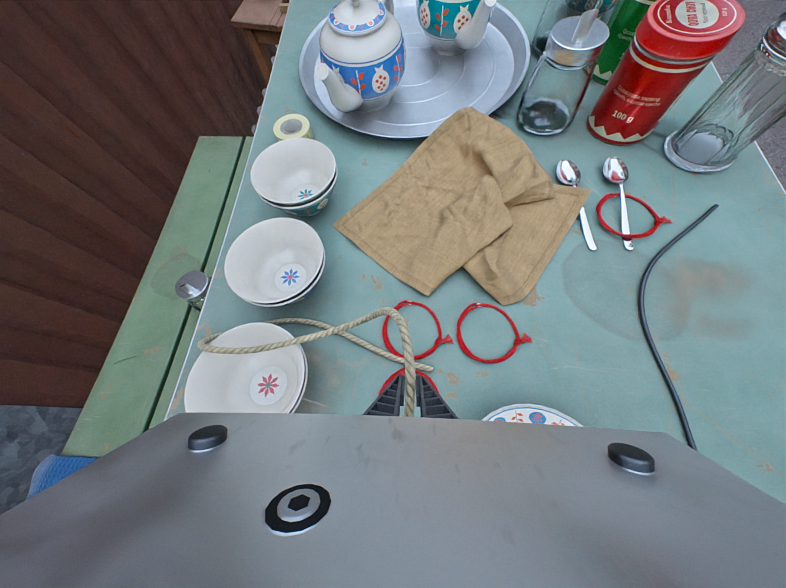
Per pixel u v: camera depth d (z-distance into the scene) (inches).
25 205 26.49
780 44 12.67
